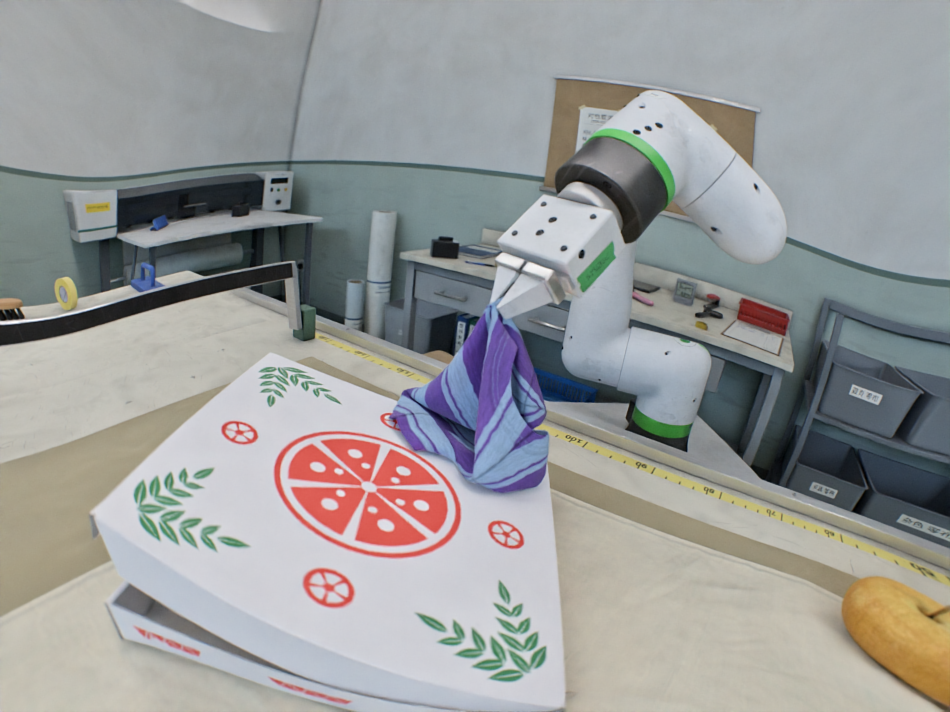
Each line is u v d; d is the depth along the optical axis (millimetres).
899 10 1308
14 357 641
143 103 2126
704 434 1113
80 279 2178
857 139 1411
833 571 401
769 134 1606
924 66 1301
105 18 1908
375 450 415
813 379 1720
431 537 340
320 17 2822
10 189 1819
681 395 910
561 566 428
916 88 1315
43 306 909
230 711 232
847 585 382
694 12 1593
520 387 425
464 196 2589
